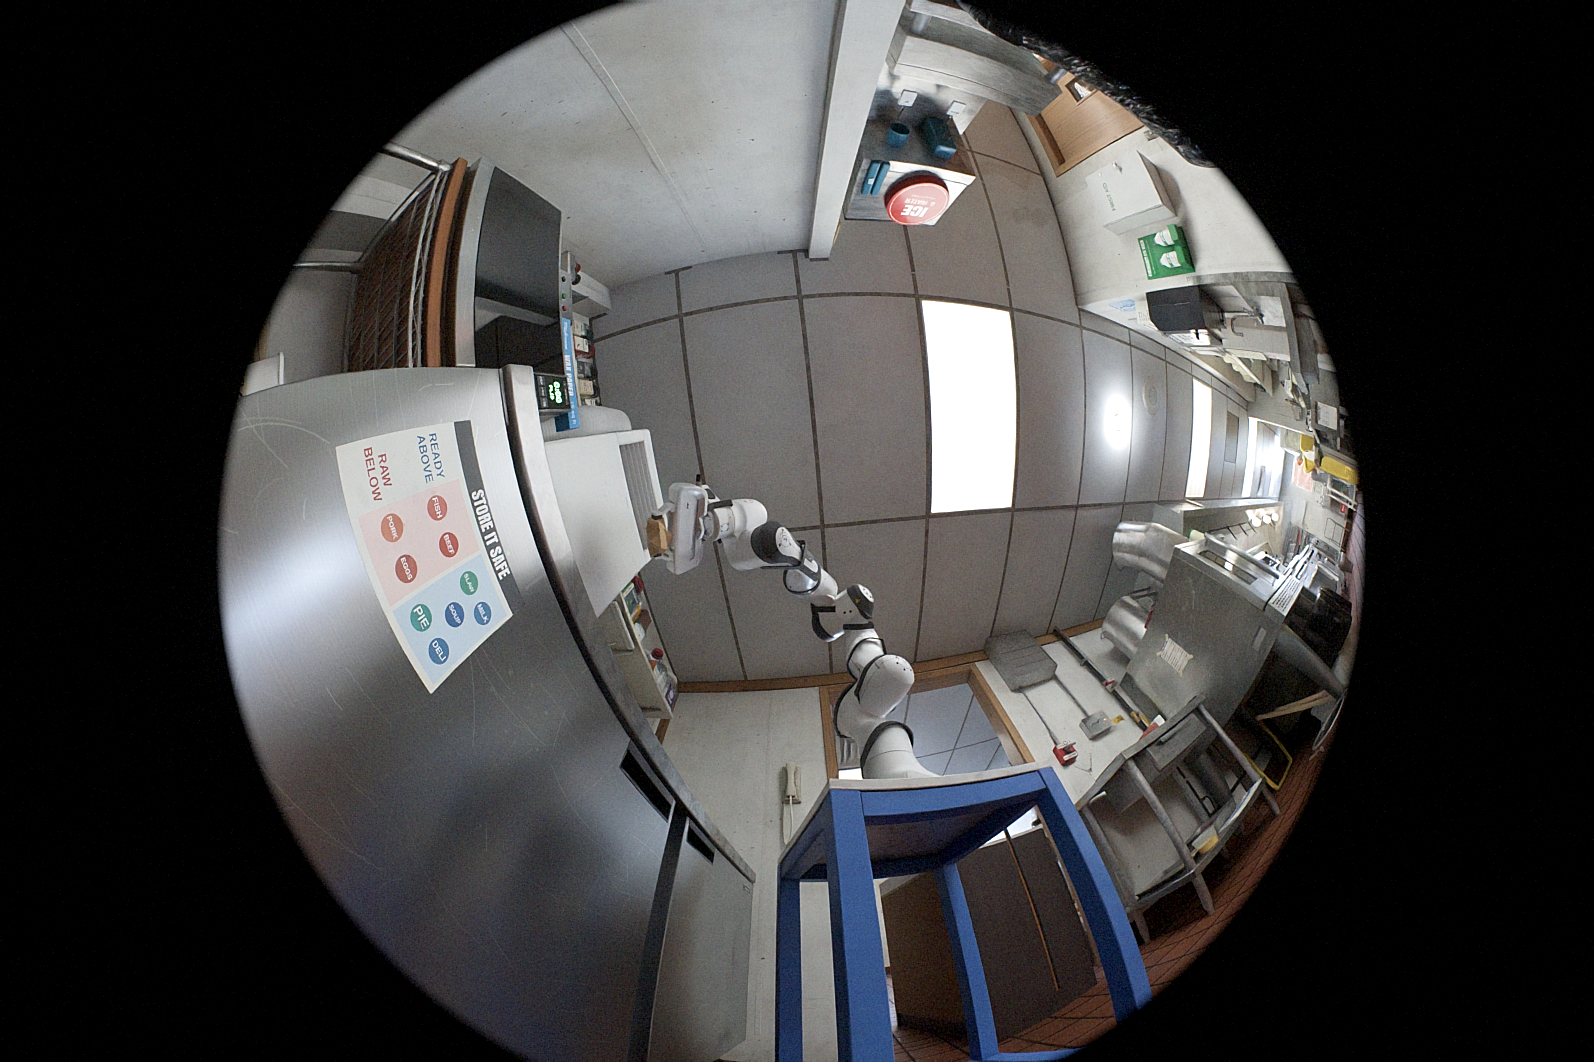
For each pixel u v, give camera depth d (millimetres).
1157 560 1193
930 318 1333
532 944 89
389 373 93
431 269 179
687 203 719
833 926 183
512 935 79
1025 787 323
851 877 221
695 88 210
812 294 1300
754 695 2083
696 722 1882
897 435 1574
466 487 191
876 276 1251
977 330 1339
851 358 1427
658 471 1637
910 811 300
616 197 571
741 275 1253
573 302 1049
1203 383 1167
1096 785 791
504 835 145
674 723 1875
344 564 75
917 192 646
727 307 1322
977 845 403
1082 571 1899
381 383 88
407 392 115
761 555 725
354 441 76
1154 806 459
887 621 2010
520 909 108
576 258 846
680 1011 163
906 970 630
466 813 120
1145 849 486
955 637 2082
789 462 1633
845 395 1500
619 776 351
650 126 308
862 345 1399
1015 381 1428
